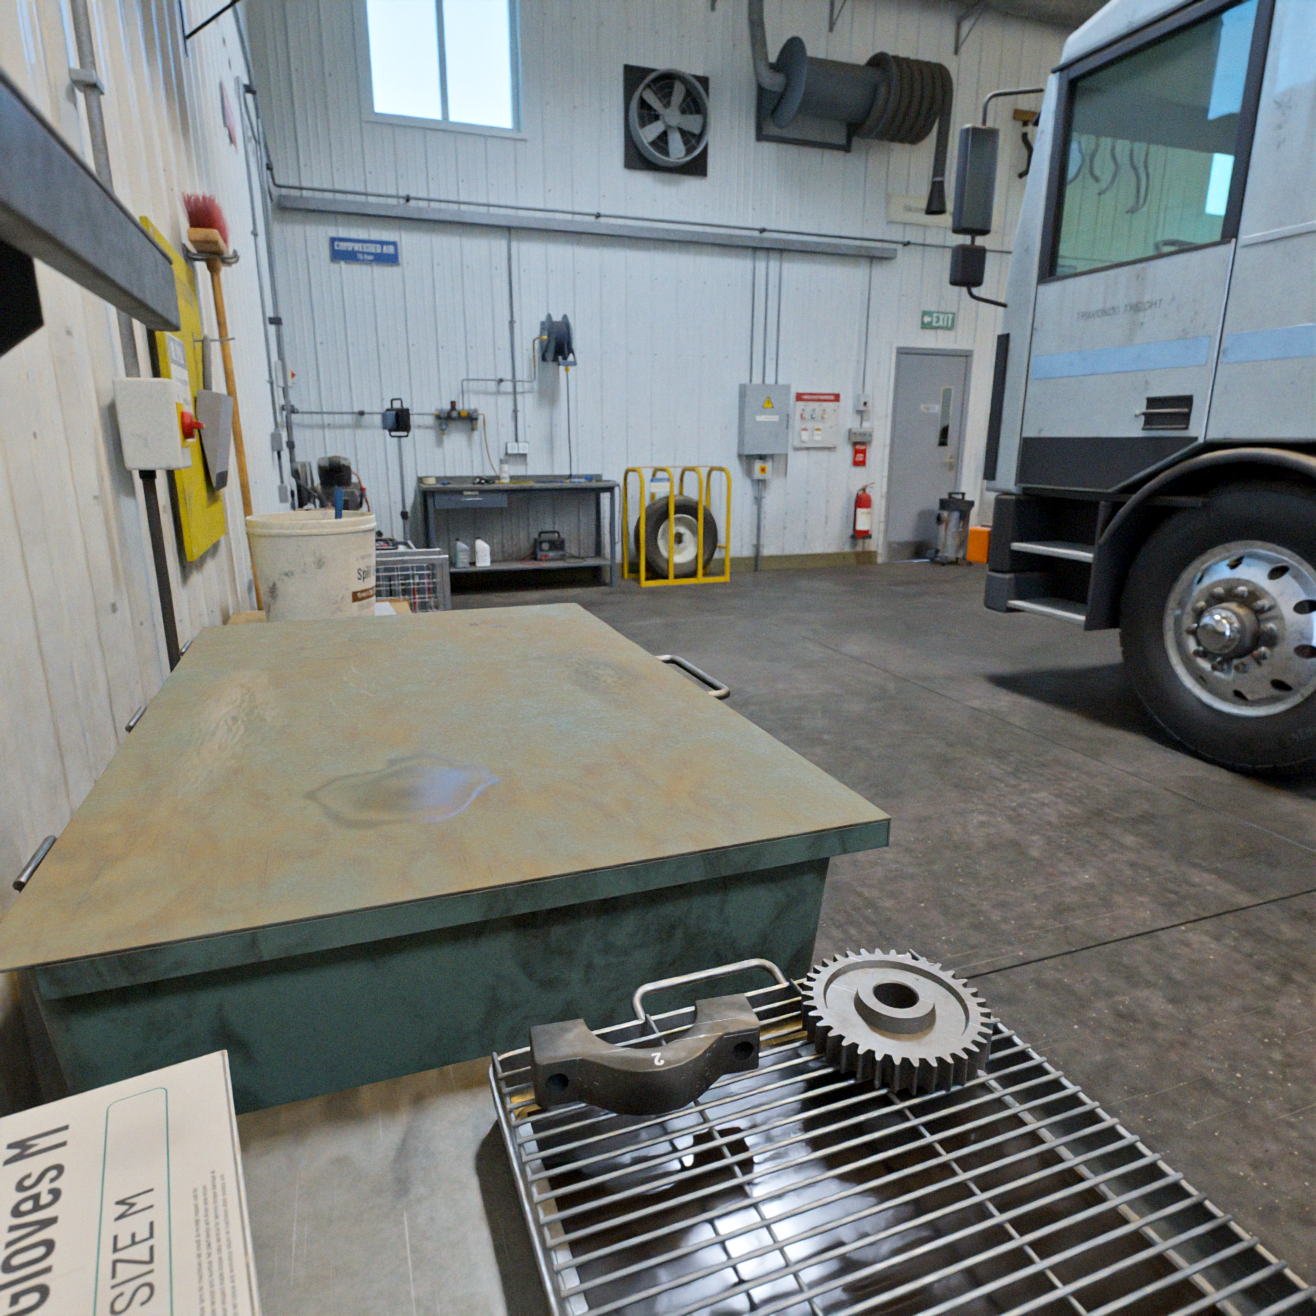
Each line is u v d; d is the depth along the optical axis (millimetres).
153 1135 379
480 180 6664
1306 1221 1393
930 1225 415
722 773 739
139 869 573
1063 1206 425
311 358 6563
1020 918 2273
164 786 710
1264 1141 1552
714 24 6968
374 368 6729
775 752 789
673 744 809
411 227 6577
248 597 2862
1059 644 5311
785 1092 500
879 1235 374
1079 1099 456
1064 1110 471
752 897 657
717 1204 426
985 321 8506
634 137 6925
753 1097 496
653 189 7103
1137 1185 429
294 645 1195
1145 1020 1875
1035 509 4132
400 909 536
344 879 561
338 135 6273
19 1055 765
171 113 2118
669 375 7548
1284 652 3006
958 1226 415
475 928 582
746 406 7692
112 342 1257
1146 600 3536
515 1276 395
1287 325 2851
